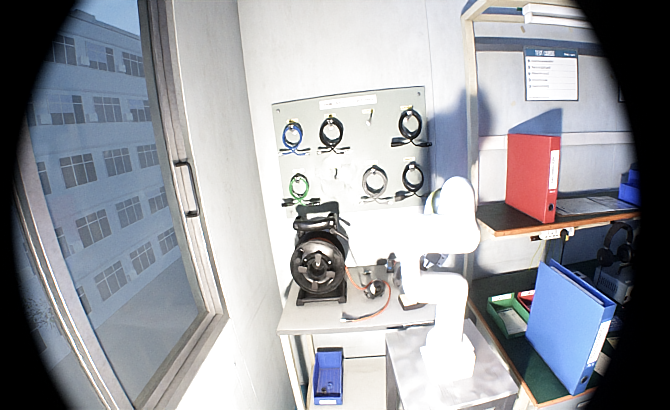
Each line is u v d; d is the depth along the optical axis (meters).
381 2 1.044
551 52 0.928
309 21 1.090
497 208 1.135
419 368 0.725
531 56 0.945
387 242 1.339
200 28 0.768
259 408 0.987
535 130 1.127
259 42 1.128
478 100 1.121
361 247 1.356
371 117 1.168
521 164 1.014
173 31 0.630
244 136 1.133
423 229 0.540
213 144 0.851
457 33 1.050
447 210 0.552
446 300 0.646
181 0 0.652
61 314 0.346
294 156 1.241
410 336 0.856
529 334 0.845
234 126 1.031
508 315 1.000
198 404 0.609
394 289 1.138
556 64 0.938
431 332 0.757
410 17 1.051
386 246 1.345
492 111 1.127
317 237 1.152
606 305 0.547
